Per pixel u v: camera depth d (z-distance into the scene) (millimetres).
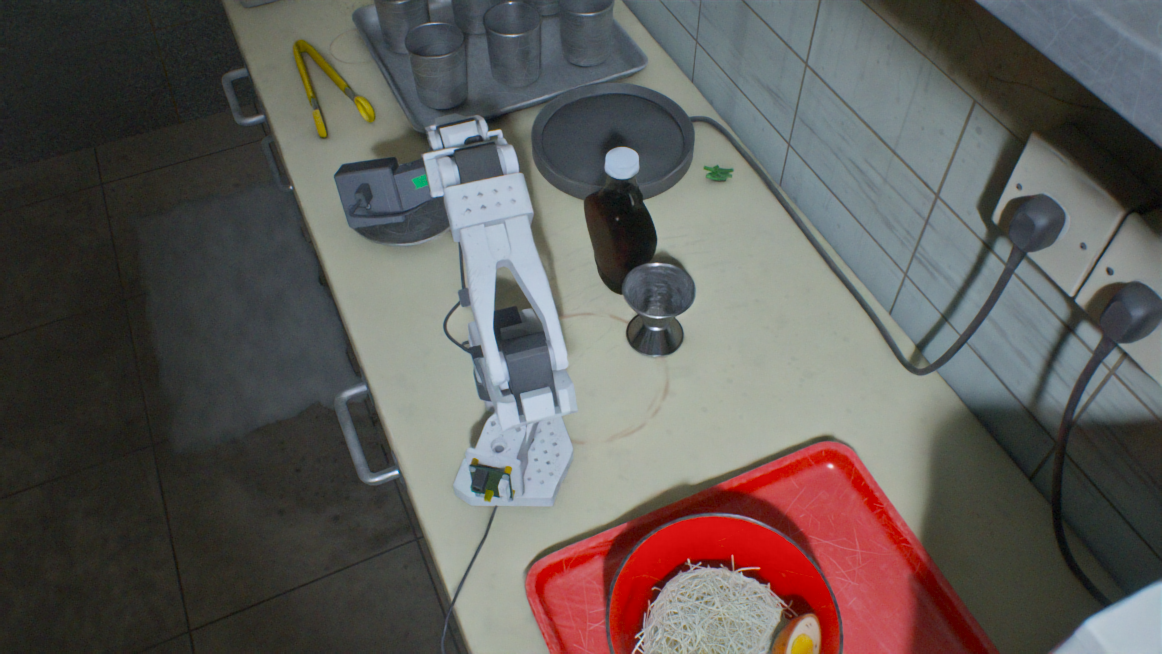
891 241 864
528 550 746
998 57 670
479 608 716
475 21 1157
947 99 733
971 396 831
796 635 616
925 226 811
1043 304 711
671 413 826
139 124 2379
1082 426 716
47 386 1874
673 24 1127
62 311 1996
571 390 611
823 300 907
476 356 657
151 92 2460
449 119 735
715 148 1045
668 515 745
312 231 967
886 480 784
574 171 998
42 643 1551
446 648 1546
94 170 2272
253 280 2050
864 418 823
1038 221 611
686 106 1091
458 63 1044
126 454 1776
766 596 652
